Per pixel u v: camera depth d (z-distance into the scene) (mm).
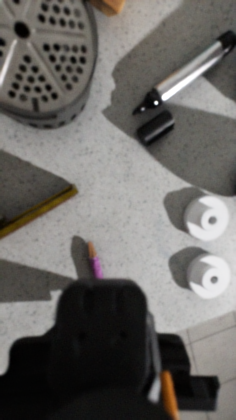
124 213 274
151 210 282
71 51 175
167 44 260
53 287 267
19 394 178
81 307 122
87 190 260
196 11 262
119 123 259
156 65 260
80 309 122
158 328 306
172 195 286
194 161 286
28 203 248
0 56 210
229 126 290
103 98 251
